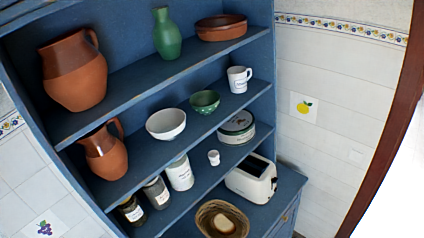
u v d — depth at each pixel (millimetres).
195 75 973
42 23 499
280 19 899
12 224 597
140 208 760
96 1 584
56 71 435
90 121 483
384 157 861
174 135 729
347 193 1132
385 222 1664
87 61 469
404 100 689
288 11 855
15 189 588
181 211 823
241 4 867
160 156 719
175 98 938
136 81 612
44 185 666
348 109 895
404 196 1800
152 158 717
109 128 766
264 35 877
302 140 1186
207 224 1081
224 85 1023
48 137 452
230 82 931
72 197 760
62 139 445
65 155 604
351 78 816
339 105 918
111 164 605
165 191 806
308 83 978
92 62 479
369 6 629
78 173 648
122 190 627
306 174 1300
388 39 633
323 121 1024
